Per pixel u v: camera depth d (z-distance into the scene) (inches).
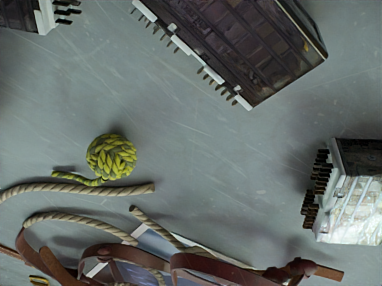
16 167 13.32
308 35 6.56
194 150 11.45
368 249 14.47
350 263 15.47
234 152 11.29
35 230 16.82
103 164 10.35
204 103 9.99
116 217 15.06
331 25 7.93
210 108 10.10
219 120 10.39
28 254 17.85
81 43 9.06
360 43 8.16
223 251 16.07
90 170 12.89
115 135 10.69
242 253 15.99
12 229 17.03
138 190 12.91
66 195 14.29
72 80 9.97
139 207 14.28
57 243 17.54
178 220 14.63
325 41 8.22
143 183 13.08
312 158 11.06
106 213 14.92
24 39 9.18
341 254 15.01
